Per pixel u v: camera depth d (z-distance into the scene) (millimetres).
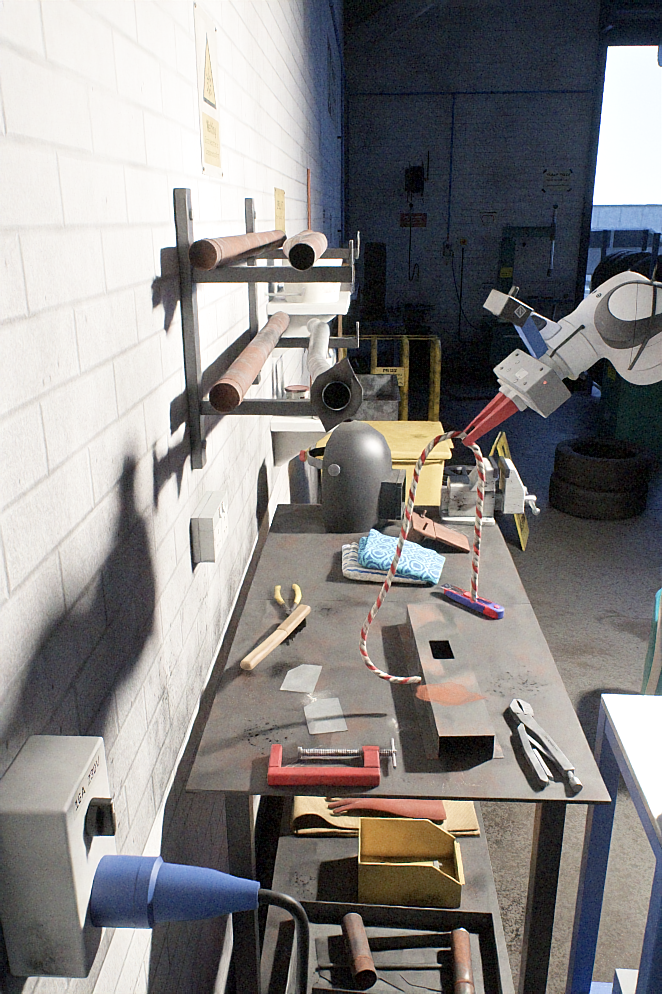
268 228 2411
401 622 1738
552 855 1305
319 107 4700
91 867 698
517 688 1493
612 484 4719
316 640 1666
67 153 810
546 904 1339
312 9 4076
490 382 8779
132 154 1030
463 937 1724
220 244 1241
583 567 4160
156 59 1140
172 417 1255
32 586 736
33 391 734
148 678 1132
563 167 8948
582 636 3480
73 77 824
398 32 8592
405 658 1596
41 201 747
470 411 7486
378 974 1701
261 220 2254
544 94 8719
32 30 724
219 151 1611
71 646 835
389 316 6840
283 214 2804
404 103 8814
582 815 2443
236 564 1885
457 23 8538
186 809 1382
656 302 1099
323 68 5046
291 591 1884
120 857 725
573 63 8608
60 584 803
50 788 661
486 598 1844
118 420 984
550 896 1333
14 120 689
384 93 8740
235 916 1380
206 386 1515
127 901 693
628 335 1112
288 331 2490
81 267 853
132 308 1037
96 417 904
